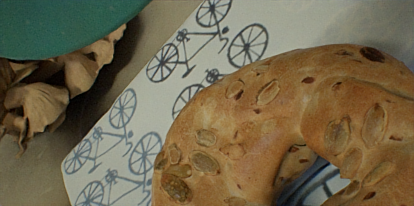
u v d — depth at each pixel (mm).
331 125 131
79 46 51
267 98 144
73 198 232
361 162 128
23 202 295
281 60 148
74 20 50
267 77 147
